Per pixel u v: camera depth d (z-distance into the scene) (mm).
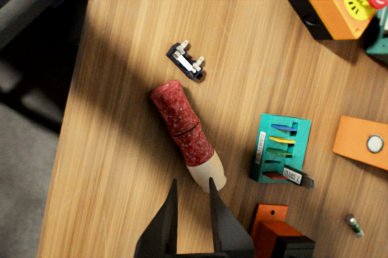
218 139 377
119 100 316
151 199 352
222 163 386
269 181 401
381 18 442
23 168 967
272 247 394
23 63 915
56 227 311
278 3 379
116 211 336
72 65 976
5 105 914
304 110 430
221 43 355
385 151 399
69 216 315
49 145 989
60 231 314
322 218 488
